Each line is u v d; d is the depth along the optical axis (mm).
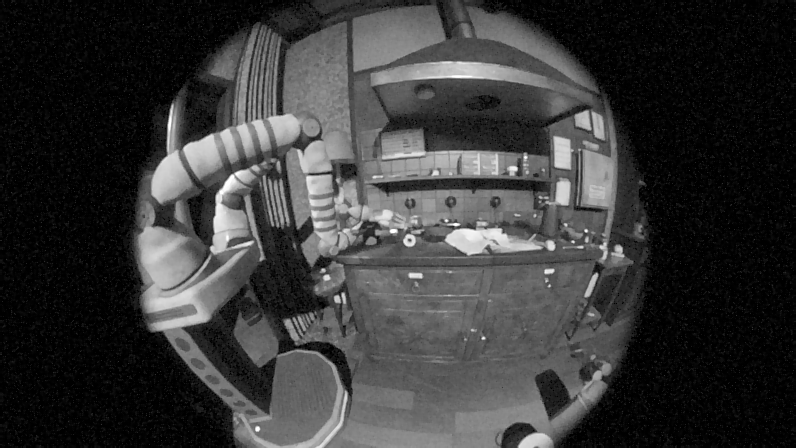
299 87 973
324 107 1013
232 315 1421
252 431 325
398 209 1160
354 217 582
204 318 193
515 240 734
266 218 965
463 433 513
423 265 666
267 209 990
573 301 601
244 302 1356
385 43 765
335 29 736
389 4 571
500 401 627
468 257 618
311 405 540
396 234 1005
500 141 871
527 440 304
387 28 705
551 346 718
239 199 511
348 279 799
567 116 505
